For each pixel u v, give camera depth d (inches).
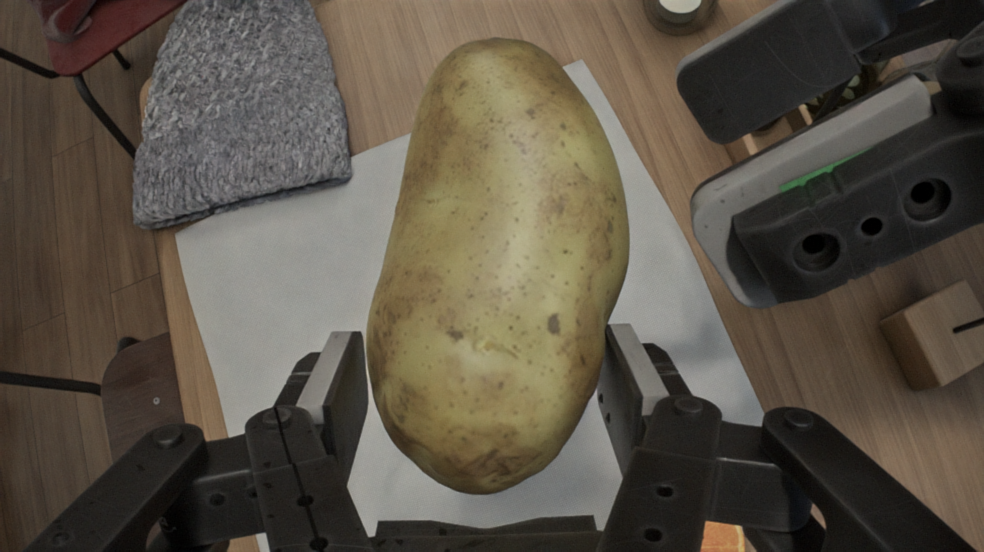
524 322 4.97
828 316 18.36
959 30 4.53
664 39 21.57
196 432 4.27
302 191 21.75
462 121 5.29
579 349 5.13
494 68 5.32
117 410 33.89
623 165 20.54
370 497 18.98
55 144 61.86
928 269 18.20
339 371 5.18
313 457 4.00
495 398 4.98
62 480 51.94
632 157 20.57
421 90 22.42
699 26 21.52
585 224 5.07
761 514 4.19
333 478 3.49
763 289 3.80
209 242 22.08
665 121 20.76
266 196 21.82
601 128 5.43
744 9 21.45
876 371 17.71
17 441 53.63
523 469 5.34
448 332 5.06
